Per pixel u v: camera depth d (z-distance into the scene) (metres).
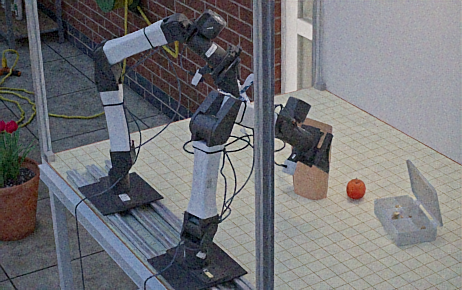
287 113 2.606
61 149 5.223
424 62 3.135
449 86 3.054
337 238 2.701
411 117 3.263
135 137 3.329
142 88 5.793
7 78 6.194
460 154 3.084
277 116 2.540
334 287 2.481
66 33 6.785
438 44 3.052
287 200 2.905
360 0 3.357
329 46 3.591
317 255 2.623
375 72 3.381
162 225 2.786
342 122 3.407
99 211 2.801
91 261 4.199
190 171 3.090
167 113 5.554
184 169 3.103
